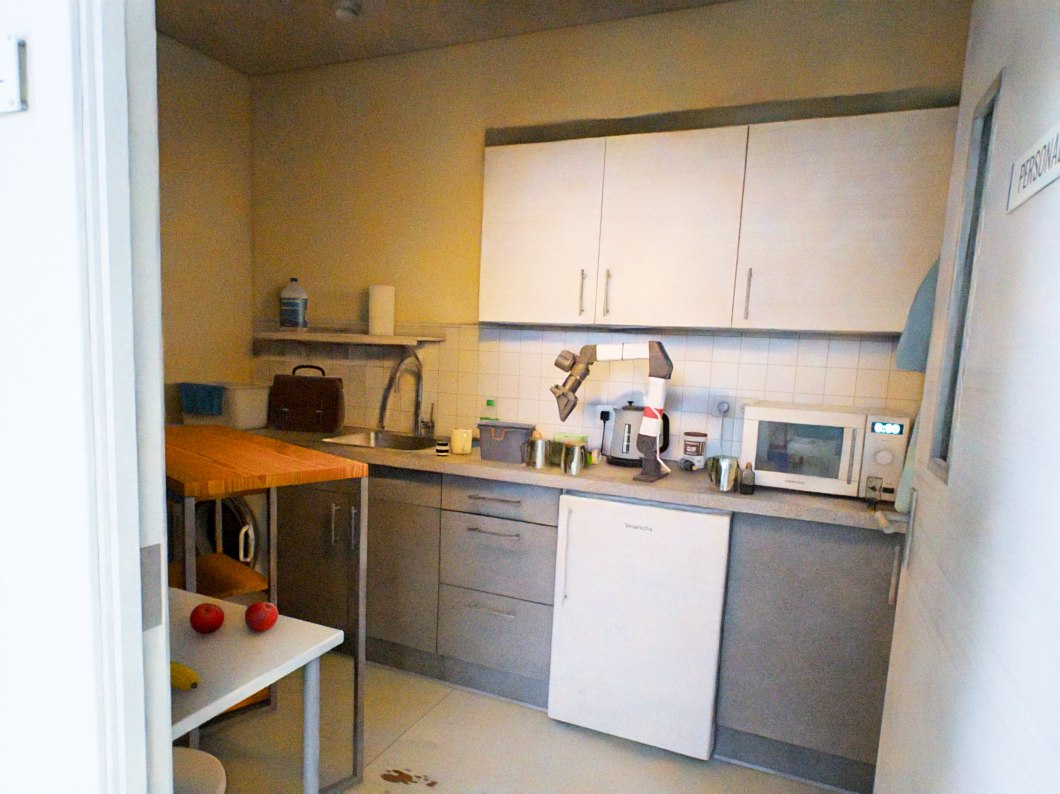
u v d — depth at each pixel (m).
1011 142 0.930
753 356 2.597
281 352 3.532
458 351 3.110
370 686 2.673
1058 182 0.732
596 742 2.360
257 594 3.036
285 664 1.243
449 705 2.559
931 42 2.274
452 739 2.340
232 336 3.487
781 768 2.216
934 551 1.145
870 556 1.984
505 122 2.911
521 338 2.977
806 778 2.187
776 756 2.218
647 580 2.223
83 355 0.779
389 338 2.971
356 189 3.251
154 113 0.828
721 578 2.126
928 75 2.287
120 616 0.831
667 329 2.716
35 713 0.911
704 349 2.668
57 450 0.813
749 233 2.276
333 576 2.809
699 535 2.139
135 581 0.844
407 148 3.116
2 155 0.817
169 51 3.013
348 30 2.869
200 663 1.227
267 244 3.505
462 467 2.461
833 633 2.047
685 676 2.206
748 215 2.272
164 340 3.133
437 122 3.041
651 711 2.265
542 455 2.393
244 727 2.357
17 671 0.917
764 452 2.220
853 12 2.355
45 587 0.872
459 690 2.673
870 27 2.339
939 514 1.136
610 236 2.467
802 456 2.171
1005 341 0.865
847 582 2.016
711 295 2.346
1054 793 0.590
